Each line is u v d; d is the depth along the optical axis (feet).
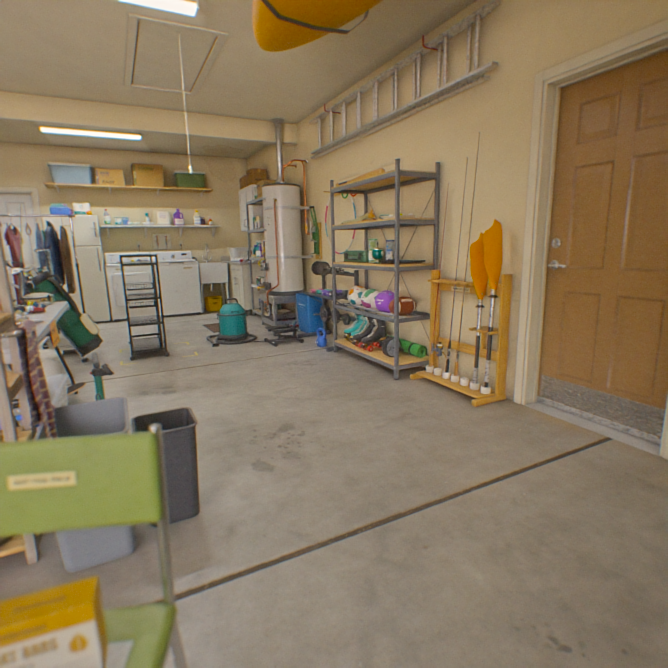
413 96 11.447
